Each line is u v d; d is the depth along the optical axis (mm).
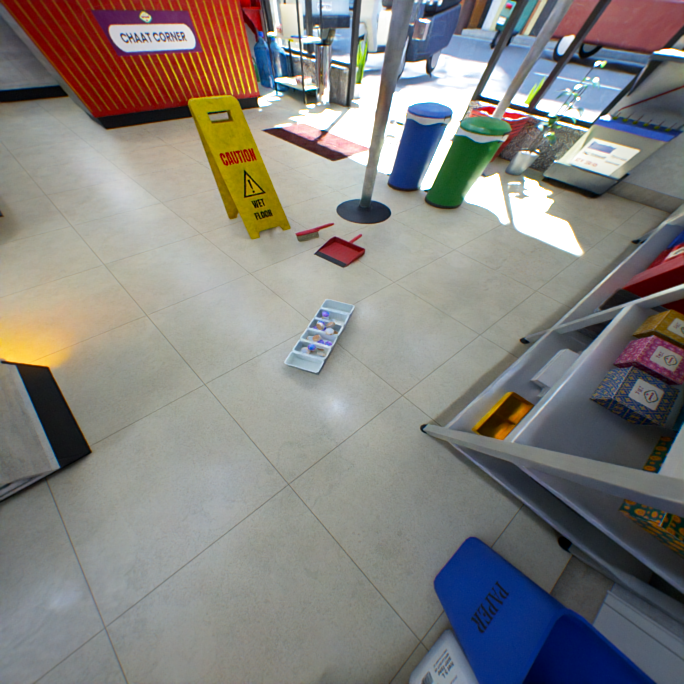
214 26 1880
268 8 2481
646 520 337
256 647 516
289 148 1969
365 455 731
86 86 1770
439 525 644
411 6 709
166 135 2013
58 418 711
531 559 613
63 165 1655
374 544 617
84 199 1435
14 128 1965
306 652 515
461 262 1255
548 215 1552
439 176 1393
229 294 1067
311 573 582
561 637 465
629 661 358
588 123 1596
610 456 413
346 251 1261
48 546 590
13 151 1739
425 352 942
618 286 983
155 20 1703
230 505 649
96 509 633
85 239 1233
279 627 533
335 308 1029
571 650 444
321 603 555
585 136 1566
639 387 443
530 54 1193
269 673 497
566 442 422
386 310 1053
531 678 442
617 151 1468
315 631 531
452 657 481
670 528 320
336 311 938
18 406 649
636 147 1530
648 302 596
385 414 802
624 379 451
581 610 521
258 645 517
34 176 1558
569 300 1133
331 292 1099
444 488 692
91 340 911
